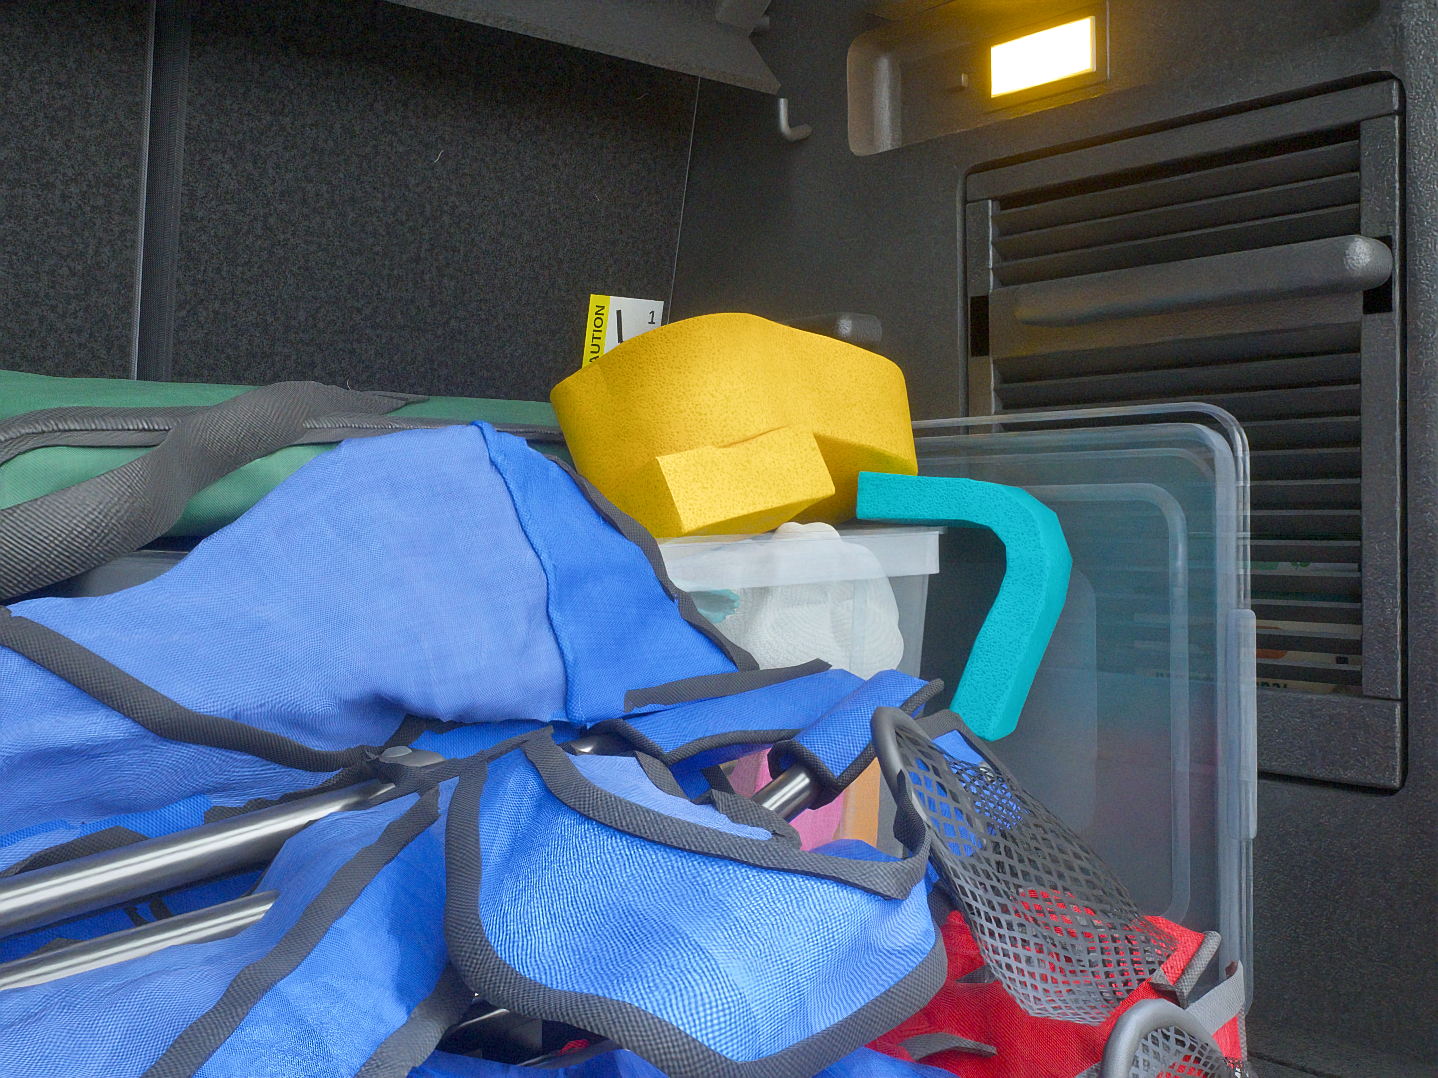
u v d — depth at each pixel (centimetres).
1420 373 62.3
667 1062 28.1
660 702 56.3
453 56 83.0
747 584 71.2
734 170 94.3
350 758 48.7
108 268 73.4
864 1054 35.1
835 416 73.8
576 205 91.2
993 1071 38.9
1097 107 73.7
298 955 32.5
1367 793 65.5
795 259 90.4
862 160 85.9
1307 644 67.3
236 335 78.7
